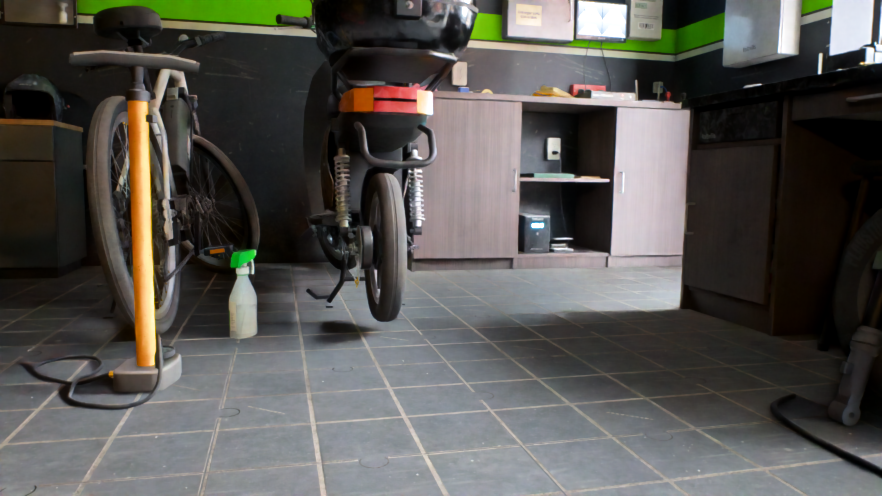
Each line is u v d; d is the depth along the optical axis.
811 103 1.715
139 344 1.319
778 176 1.985
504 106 3.061
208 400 1.254
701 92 3.481
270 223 3.268
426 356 1.595
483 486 0.919
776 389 1.371
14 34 2.904
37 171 2.600
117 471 0.944
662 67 3.697
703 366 1.540
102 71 3.008
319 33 1.555
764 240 1.851
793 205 1.824
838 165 1.847
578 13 3.461
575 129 3.609
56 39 2.947
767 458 1.023
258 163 3.222
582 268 3.268
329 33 1.507
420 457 1.013
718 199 2.045
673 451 1.047
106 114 1.530
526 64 3.500
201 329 1.838
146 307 1.314
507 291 2.553
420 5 1.446
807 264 1.857
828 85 1.607
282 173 3.256
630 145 3.241
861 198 1.630
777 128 1.824
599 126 3.373
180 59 1.297
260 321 1.953
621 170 3.244
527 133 3.544
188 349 1.623
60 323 1.880
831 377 1.461
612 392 1.340
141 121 1.275
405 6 1.438
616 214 3.263
